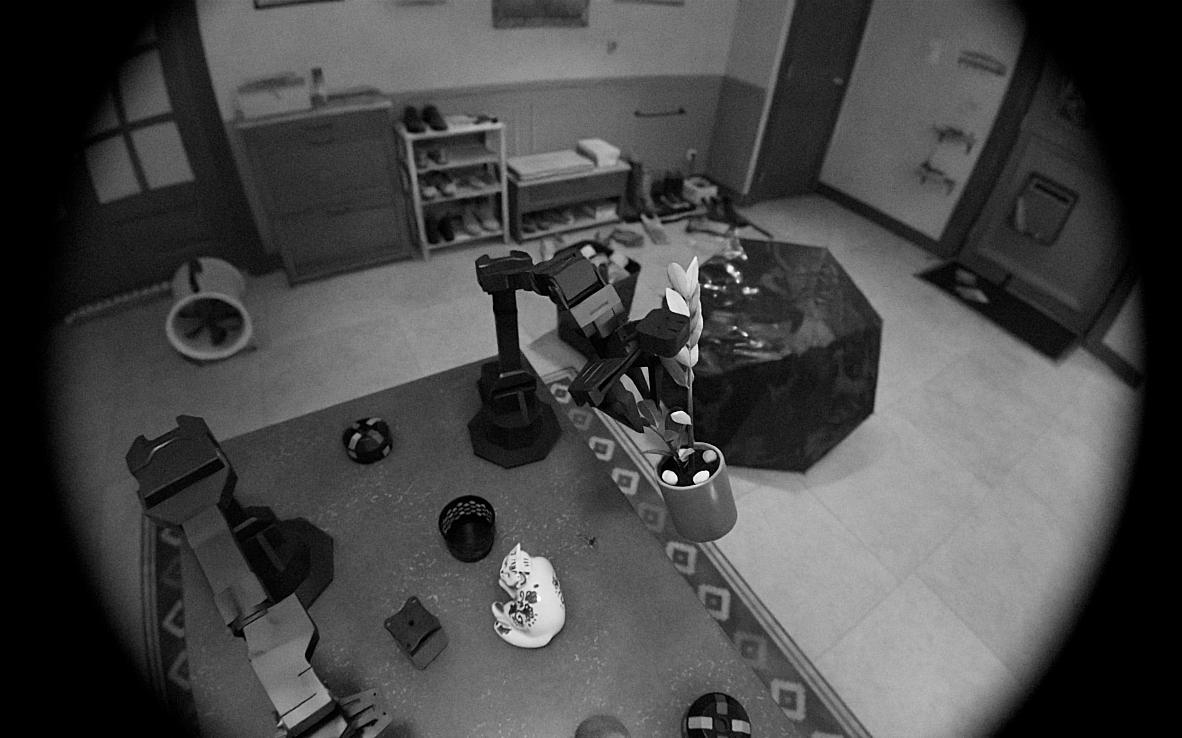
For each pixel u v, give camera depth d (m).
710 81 3.801
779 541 1.794
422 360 2.421
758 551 1.759
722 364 1.908
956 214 3.517
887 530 1.845
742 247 2.003
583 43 3.115
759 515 1.876
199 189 2.545
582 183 3.343
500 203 3.459
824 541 1.801
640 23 3.219
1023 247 3.303
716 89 3.888
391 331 2.576
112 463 1.787
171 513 0.460
